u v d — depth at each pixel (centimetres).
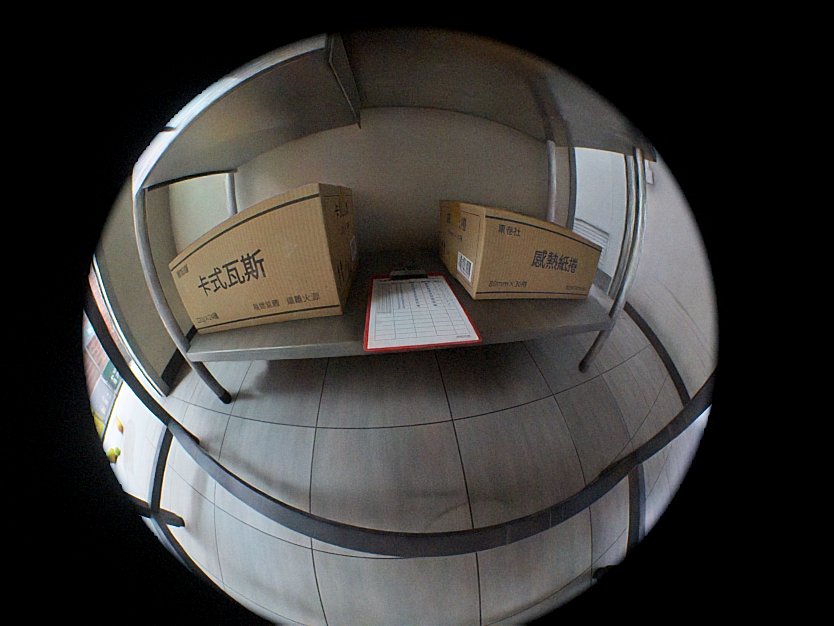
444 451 33.8
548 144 24.8
